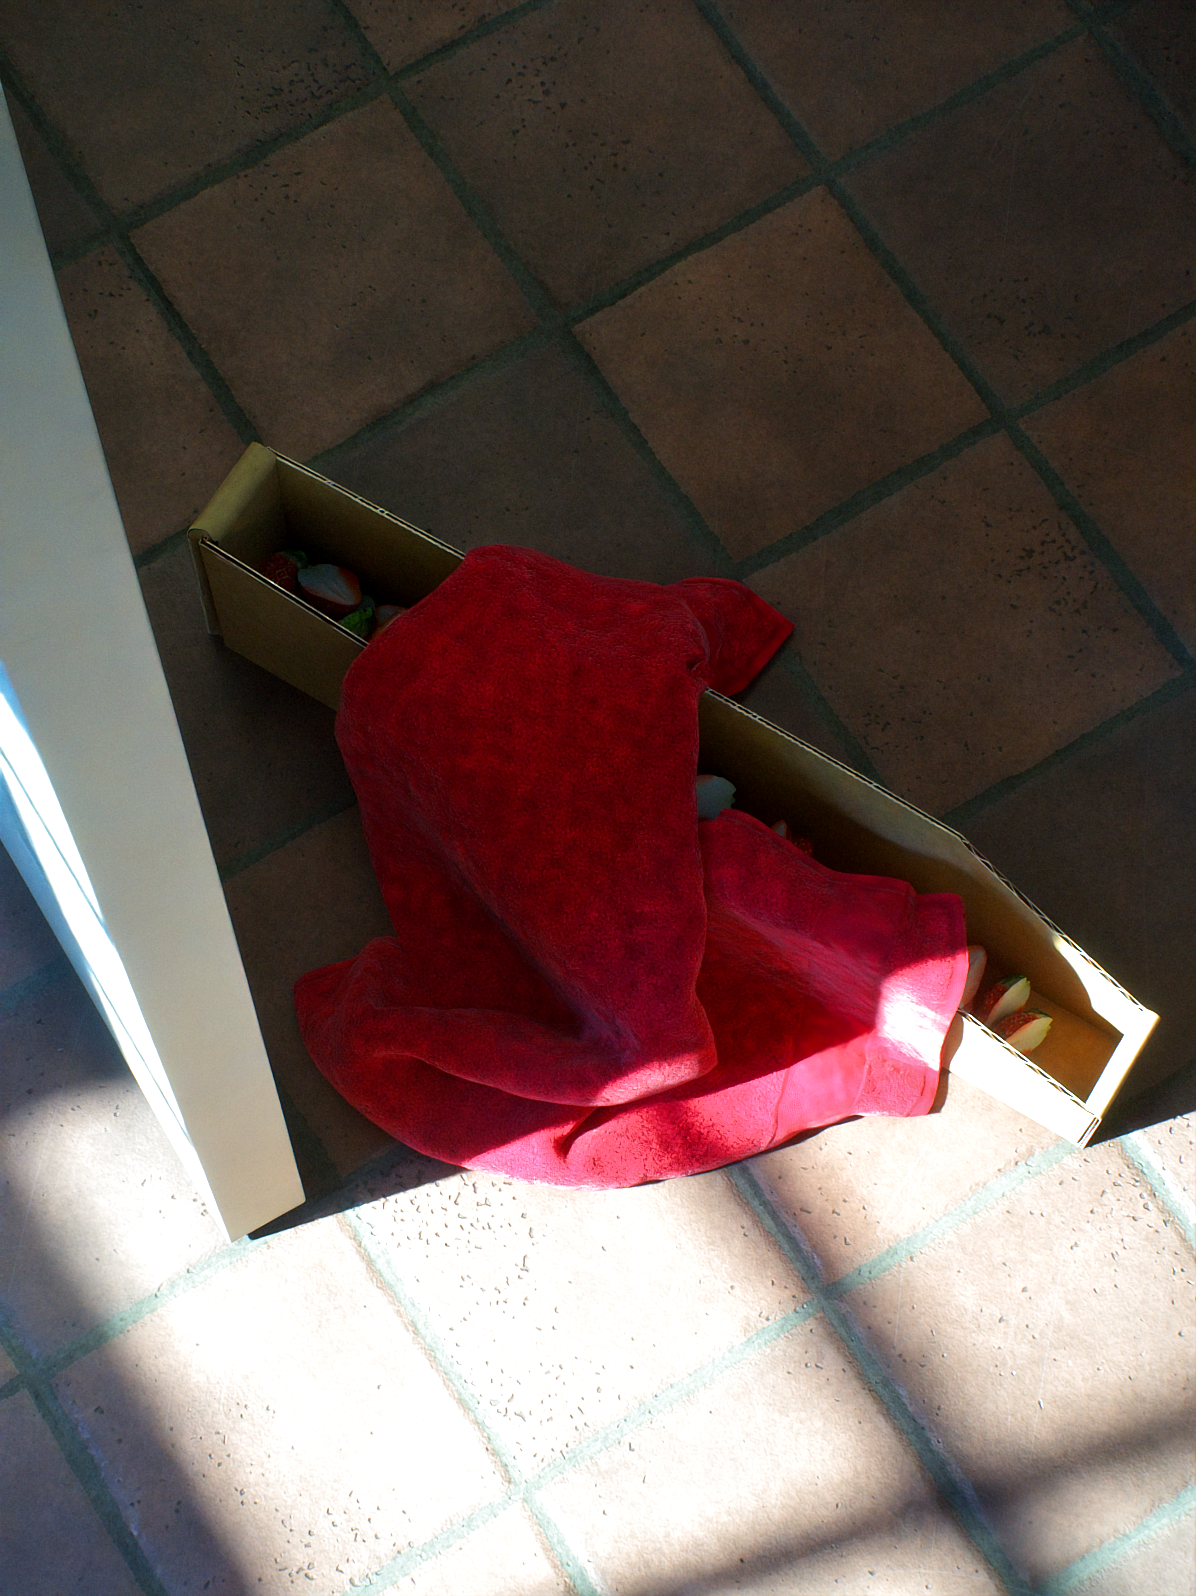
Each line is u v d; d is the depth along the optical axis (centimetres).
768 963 150.5
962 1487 146.9
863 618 159.6
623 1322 148.9
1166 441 162.7
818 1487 146.8
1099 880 155.7
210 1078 123.7
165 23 169.0
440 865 151.4
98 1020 152.9
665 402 163.0
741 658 158.4
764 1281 149.6
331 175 166.5
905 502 161.5
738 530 160.9
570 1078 145.2
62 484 74.9
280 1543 145.8
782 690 158.4
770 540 160.8
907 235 165.9
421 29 169.1
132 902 101.9
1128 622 159.7
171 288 164.5
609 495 161.4
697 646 143.0
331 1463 146.8
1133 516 161.4
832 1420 147.7
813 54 169.0
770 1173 151.1
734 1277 149.6
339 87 168.1
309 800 156.4
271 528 153.7
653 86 168.3
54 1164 150.8
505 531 160.8
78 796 91.9
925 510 161.4
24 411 71.0
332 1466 146.8
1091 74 168.8
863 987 146.2
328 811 156.2
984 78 168.7
